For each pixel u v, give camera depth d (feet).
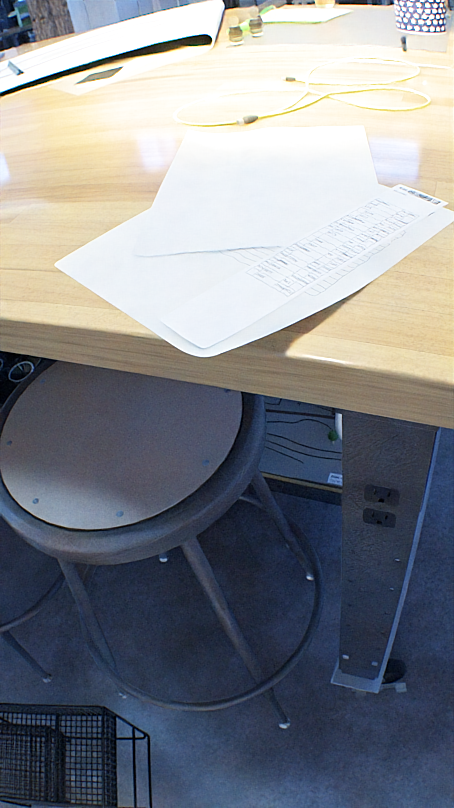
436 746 3.200
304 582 4.217
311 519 4.578
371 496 1.698
